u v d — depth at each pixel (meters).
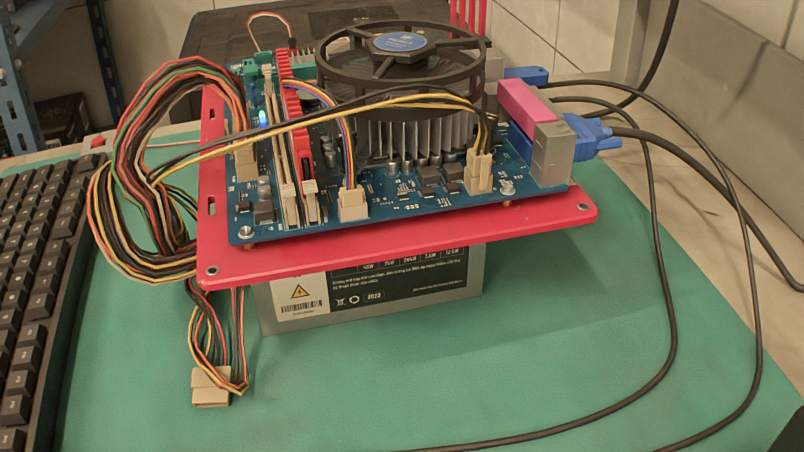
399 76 0.320
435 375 0.348
